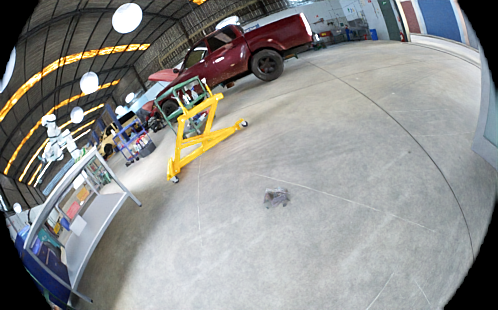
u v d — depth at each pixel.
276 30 2.800
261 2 7.043
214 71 3.549
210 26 8.438
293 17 2.524
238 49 3.169
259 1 6.846
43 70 1.891
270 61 3.300
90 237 0.746
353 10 4.951
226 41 4.096
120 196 1.163
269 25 2.776
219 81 3.731
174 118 4.613
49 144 0.653
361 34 5.669
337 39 7.239
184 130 2.256
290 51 3.328
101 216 0.994
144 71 11.009
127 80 11.735
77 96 7.396
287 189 0.794
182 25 8.431
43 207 0.335
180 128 1.369
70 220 1.814
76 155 1.036
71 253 0.601
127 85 12.040
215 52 3.300
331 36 7.206
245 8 7.435
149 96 12.148
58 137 0.802
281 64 3.190
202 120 2.320
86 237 0.770
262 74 3.419
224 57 3.315
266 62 3.278
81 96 8.005
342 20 6.390
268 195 0.804
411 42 2.462
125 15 4.061
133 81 11.726
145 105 9.040
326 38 7.410
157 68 10.702
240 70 3.476
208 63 3.454
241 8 7.302
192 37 9.016
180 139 1.396
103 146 8.101
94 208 1.302
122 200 1.126
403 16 2.071
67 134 0.935
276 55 3.095
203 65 3.501
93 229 0.845
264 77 3.446
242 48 3.144
